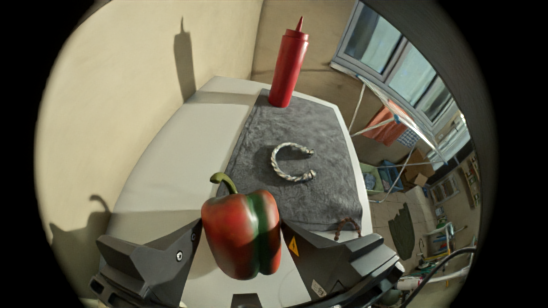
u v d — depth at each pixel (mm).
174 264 52
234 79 369
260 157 214
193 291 92
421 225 1085
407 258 786
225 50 367
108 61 56
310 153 222
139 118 149
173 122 225
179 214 141
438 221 1139
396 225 1036
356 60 731
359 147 1331
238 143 222
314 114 325
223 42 327
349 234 164
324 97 966
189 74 243
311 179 202
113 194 112
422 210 1260
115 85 84
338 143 276
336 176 221
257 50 746
